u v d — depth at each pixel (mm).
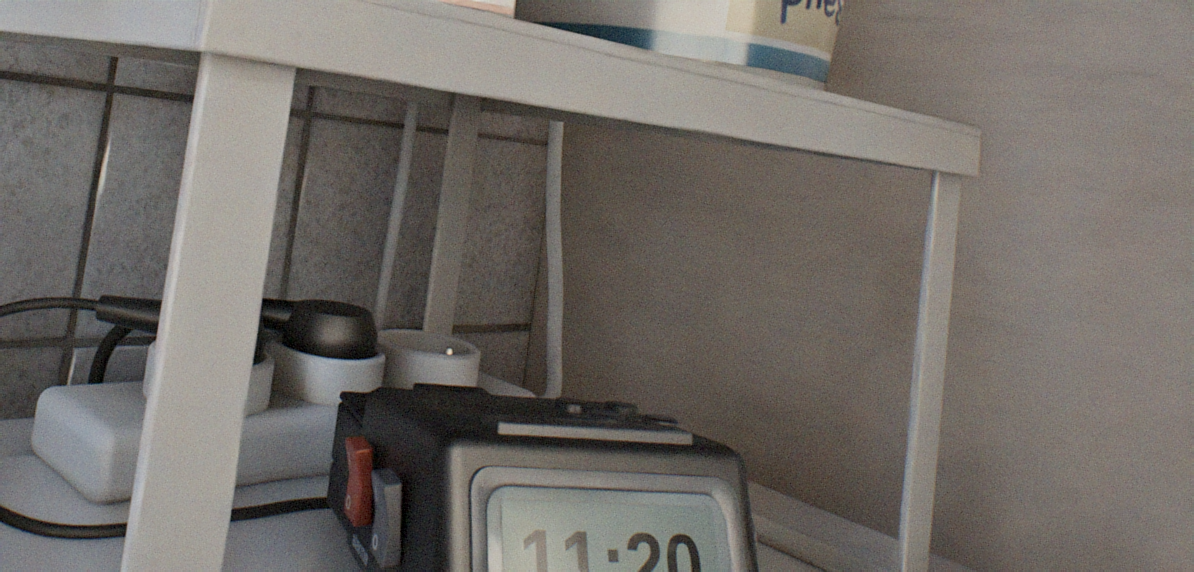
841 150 324
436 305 560
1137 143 433
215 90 190
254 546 334
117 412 369
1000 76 475
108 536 325
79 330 466
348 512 316
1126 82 439
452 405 319
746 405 539
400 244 582
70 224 462
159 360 184
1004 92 473
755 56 340
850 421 500
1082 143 447
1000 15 480
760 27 340
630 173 616
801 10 346
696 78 276
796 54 347
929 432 375
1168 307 416
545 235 656
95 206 471
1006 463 449
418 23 215
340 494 354
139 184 483
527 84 235
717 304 561
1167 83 428
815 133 314
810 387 516
